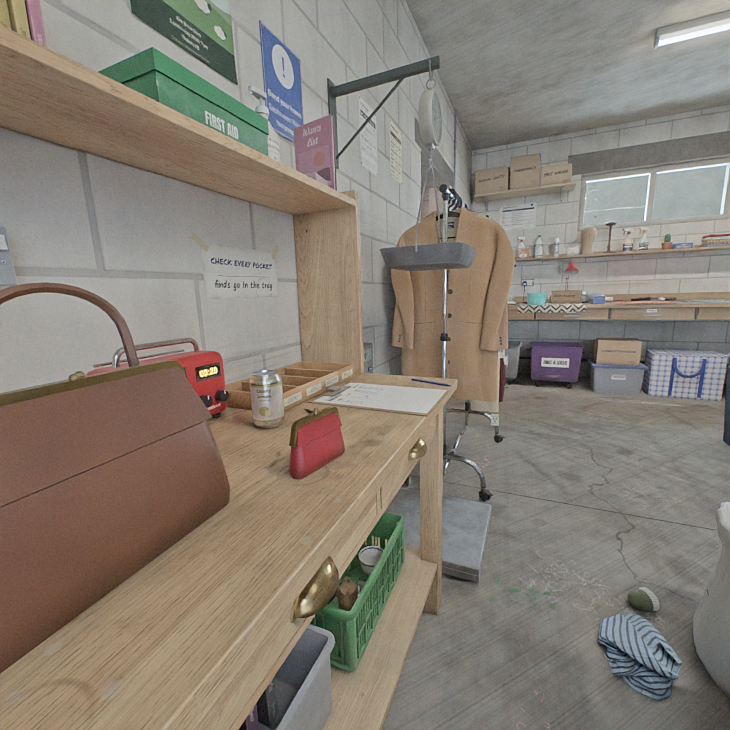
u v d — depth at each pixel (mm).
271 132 853
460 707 954
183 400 452
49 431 326
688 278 3866
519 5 2194
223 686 280
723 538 962
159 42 789
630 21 2351
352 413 846
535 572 1403
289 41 1190
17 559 280
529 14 2269
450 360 1906
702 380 3380
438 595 1229
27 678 267
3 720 240
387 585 1056
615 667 1038
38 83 452
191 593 342
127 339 417
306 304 1292
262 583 351
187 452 429
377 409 859
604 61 2767
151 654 284
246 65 1023
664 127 3715
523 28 2391
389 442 675
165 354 777
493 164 4408
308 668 794
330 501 488
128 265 755
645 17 2319
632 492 1924
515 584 1349
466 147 4125
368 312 1881
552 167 3904
